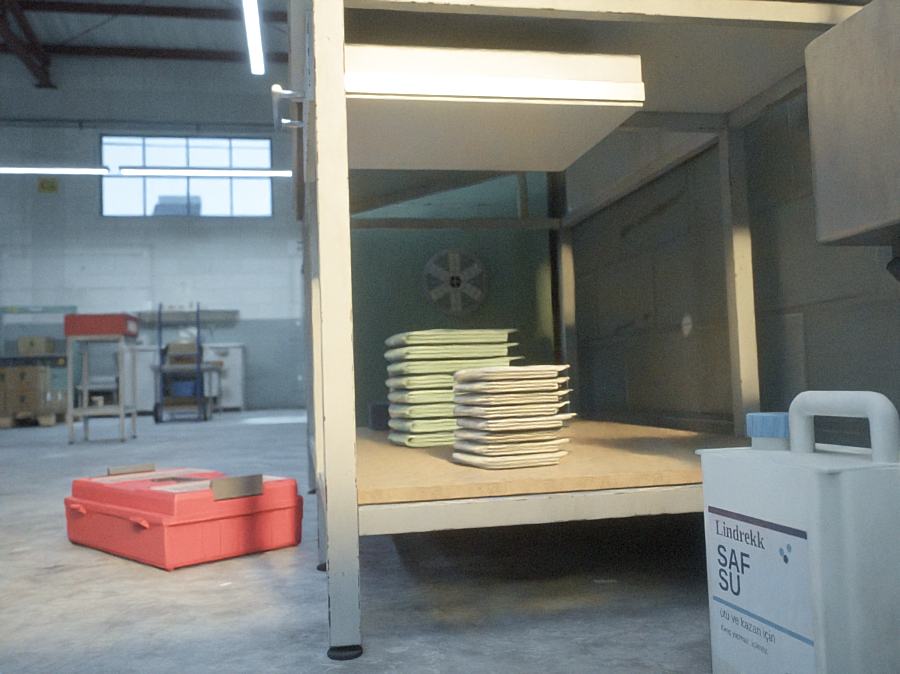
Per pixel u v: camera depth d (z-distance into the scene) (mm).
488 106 1081
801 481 616
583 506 984
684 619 1019
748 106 1481
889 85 725
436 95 1050
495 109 1094
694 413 1868
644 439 1546
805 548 612
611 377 2349
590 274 2502
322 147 949
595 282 2456
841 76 788
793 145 1479
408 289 2554
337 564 921
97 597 1236
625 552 1415
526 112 1111
